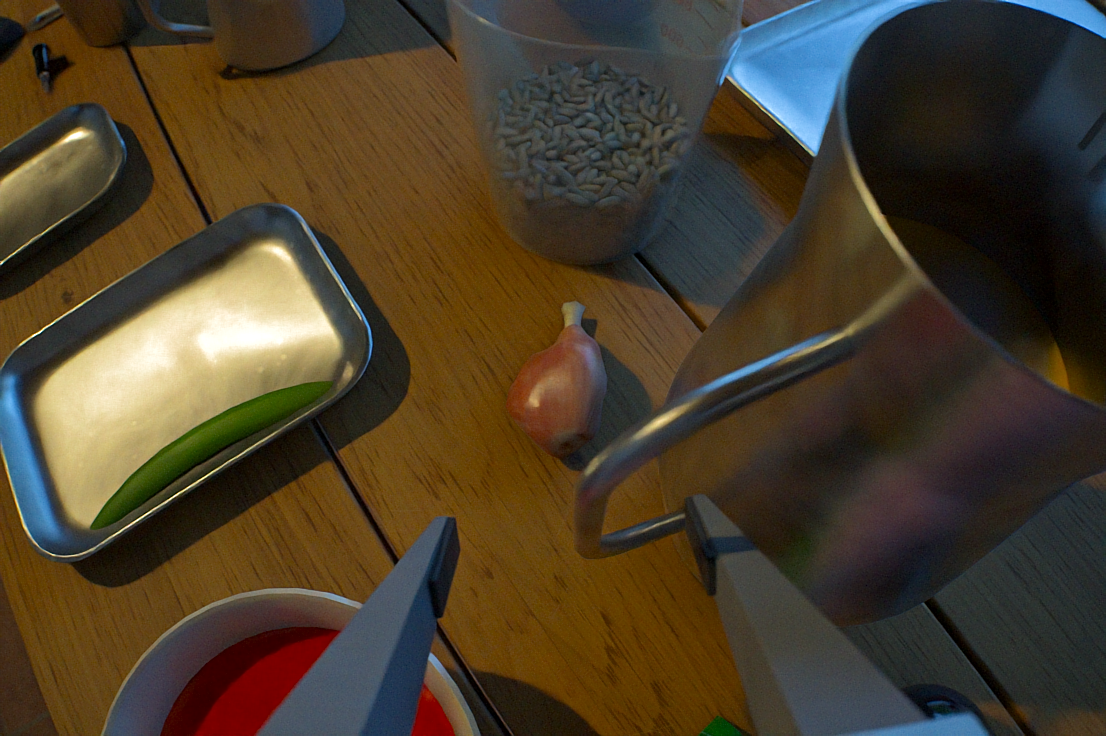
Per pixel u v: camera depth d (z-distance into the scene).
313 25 0.409
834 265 0.123
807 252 0.136
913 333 0.108
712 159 0.392
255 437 0.315
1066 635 0.287
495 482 0.314
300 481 0.314
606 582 0.298
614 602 0.294
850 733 0.089
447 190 0.379
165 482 0.305
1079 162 0.152
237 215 0.350
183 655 0.231
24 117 0.412
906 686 0.252
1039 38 0.135
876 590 0.188
